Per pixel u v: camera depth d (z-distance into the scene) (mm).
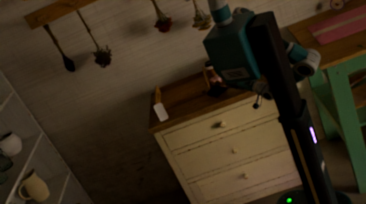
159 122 2286
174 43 2505
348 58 1904
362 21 2099
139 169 2959
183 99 2364
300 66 1724
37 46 2495
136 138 2831
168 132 2300
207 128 2292
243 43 1469
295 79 1822
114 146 2858
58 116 2733
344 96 2034
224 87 2229
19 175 2314
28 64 2550
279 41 1538
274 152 2382
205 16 2428
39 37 2468
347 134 2143
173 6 2395
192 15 2424
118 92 2657
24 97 2659
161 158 2917
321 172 1786
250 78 1570
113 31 2460
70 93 2653
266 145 2357
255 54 1556
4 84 2547
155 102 2382
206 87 2330
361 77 2478
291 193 2234
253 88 2062
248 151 2374
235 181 2486
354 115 2088
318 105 2686
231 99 2187
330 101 2428
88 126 2776
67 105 2695
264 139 2336
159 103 2263
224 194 2533
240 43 1468
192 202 2551
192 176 2453
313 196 1845
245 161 2408
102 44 2498
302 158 1737
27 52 2512
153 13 2413
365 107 2252
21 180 2642
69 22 2427
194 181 2472
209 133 2309
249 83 2076
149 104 2705
